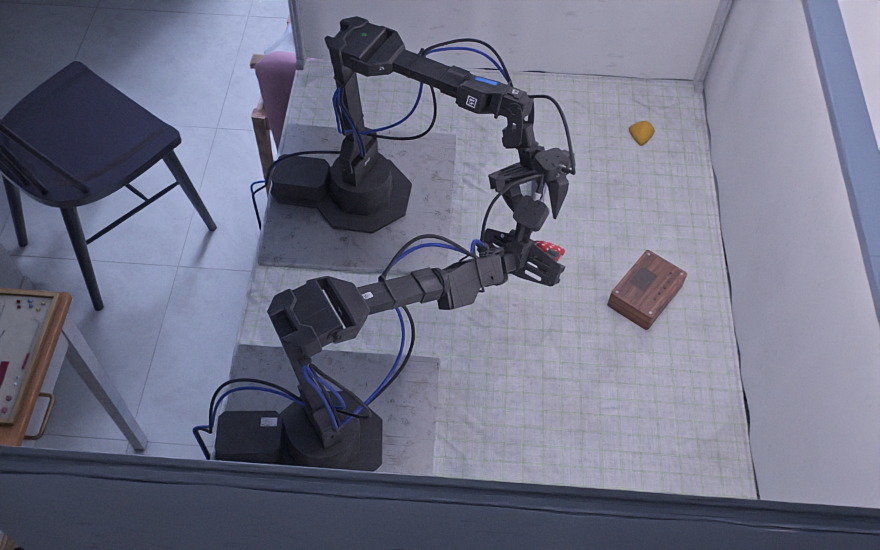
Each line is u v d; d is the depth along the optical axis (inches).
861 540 28.20
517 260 58.14
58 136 100.09
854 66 38.55
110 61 131.51
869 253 33.12
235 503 29.76
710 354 69.03
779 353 60.87
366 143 71.52
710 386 67.50
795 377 57.30
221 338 105.75
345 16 82.24
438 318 70.63
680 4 78.37
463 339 69.60
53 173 97.28
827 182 54.47
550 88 84.84
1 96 127.40
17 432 67.52
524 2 79.31
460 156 80.03
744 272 69.17
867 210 34.18
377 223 74.63
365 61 61.59
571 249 74.45
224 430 62.29
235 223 115.19
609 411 66.29
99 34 134.71
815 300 55.35
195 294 109.14
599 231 75.51
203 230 114.53
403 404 65.85
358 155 71.45
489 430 65.37
